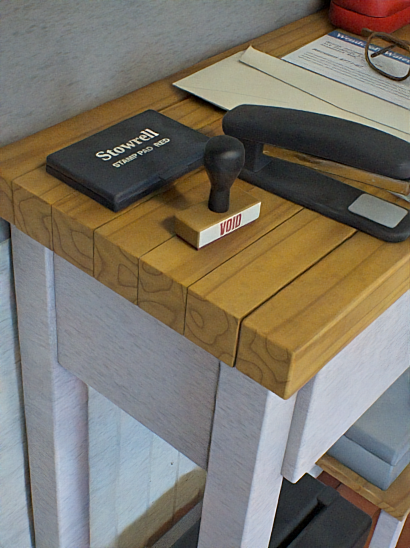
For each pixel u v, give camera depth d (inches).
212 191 20.66
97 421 35.45
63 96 25.01
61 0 23.23
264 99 26.44
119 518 41.53
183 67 28.89
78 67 24.94
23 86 23.59
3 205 23.32
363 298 19.99
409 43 28.58
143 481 41.73
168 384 23.80
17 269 26.00
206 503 24.84
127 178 22.03
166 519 46.29
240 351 19.36
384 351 24.85
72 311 25.44
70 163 22.37
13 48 22.69
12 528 34.05
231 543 24.92
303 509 43.34
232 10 29.58
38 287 25.65
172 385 23.69
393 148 20.80
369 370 24.53
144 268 20.36
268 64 28.37
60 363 27.37
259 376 19.32
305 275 20.31
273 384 19.11
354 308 19.81
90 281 24.07
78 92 25.43
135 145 23.37
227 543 25.07
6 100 23.34
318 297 19.70
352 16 31.72
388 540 48.23
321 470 62.79
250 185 23.24
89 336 25.44
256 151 22.80
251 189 23.11
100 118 25.48
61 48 24.06
